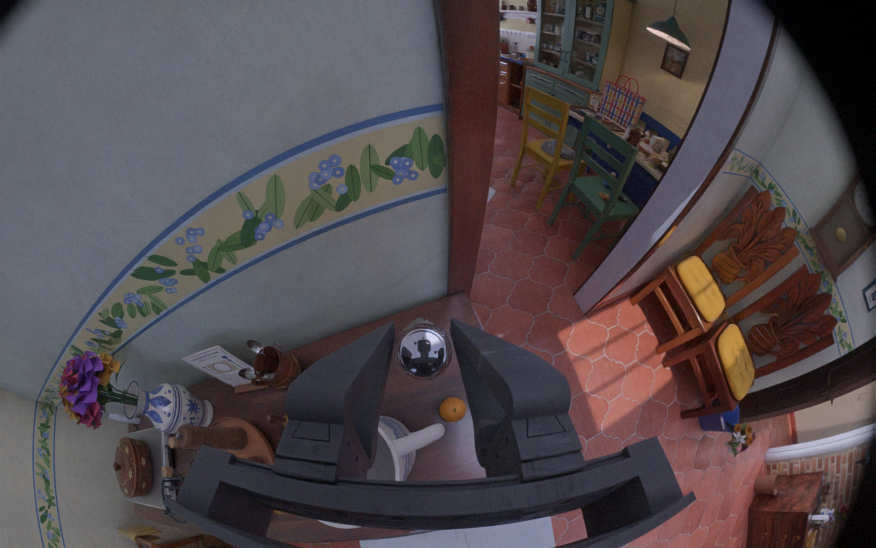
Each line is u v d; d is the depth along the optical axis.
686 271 0.714
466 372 0.106
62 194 0.085
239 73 0.111
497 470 0.066
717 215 0.487
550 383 0.058
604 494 0.051
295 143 0.194
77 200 0.106
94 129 0.068
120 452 0.421
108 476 0.584
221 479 0.052
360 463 0.078
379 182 0.267
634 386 1.029
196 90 0.105
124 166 0.121
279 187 0.233
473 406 0.097
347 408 0.067
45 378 0.270
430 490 0.051
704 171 0.256
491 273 1.533
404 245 0.387
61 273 0.148
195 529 0.418
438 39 0.121
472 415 0.099
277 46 0.102
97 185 0.114
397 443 0.257
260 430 0.509
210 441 0.361
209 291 0.336
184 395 0.456
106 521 0.434
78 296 0.197
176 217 0.206
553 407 0.056
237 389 0.550
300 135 0.188
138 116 0.092
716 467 0.546
